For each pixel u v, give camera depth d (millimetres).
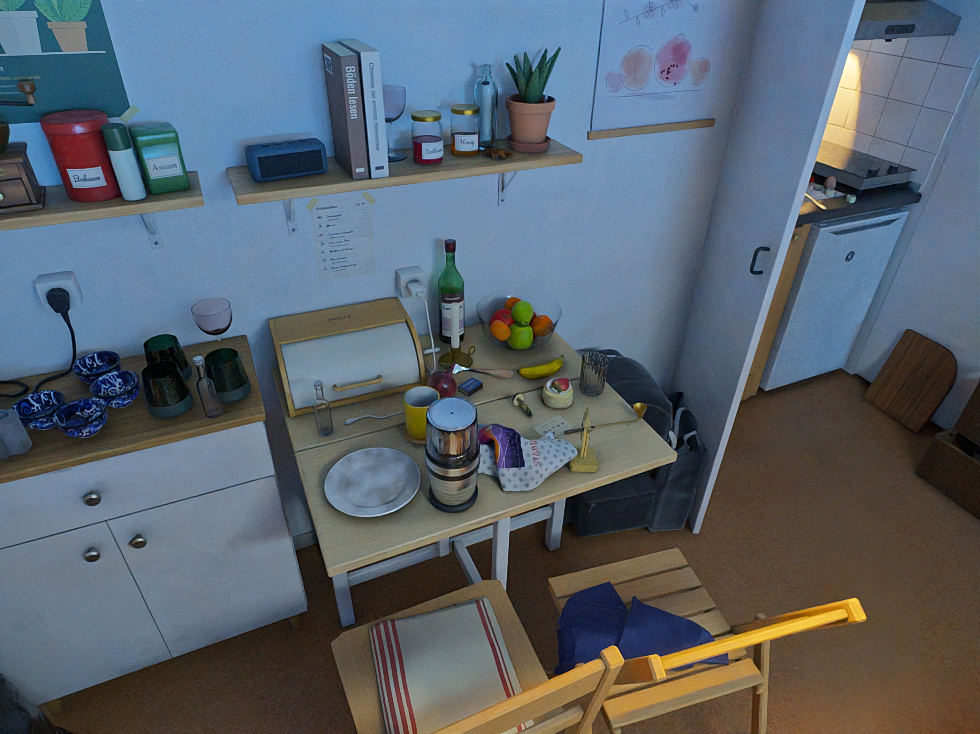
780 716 1668
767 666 1338
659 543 2136
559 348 1774
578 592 1450
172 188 1243
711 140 1902
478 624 1371
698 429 2122
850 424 2679
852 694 1720
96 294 1414
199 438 1320
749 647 1829
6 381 1407
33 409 1304
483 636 1348
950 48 2297
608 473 1368
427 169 1396
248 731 1612
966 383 2509
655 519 2111
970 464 2230
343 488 1305
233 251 1489
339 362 1512
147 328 1501
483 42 1471
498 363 1707
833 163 2542
